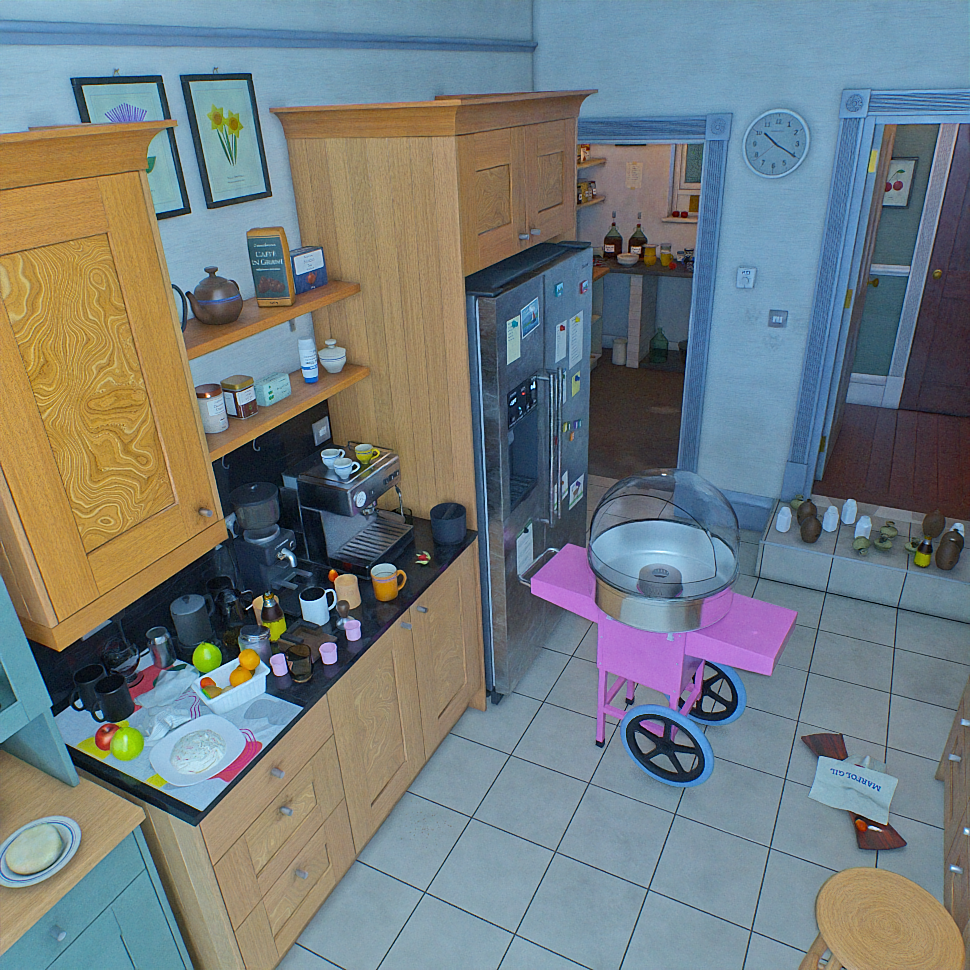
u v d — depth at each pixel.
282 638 2.308
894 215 4.979
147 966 1.975
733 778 2.952
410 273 2.540
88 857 1.716
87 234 1.615
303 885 2.324
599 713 3.044
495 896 2.566
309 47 2.541
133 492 1.851
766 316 3.996
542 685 3.456
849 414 5.413
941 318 5.104
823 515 4.213
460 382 2.636
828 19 3.333
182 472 1.965
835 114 3.473
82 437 1.702
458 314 2.523
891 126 4.010
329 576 2.617
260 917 2.141
